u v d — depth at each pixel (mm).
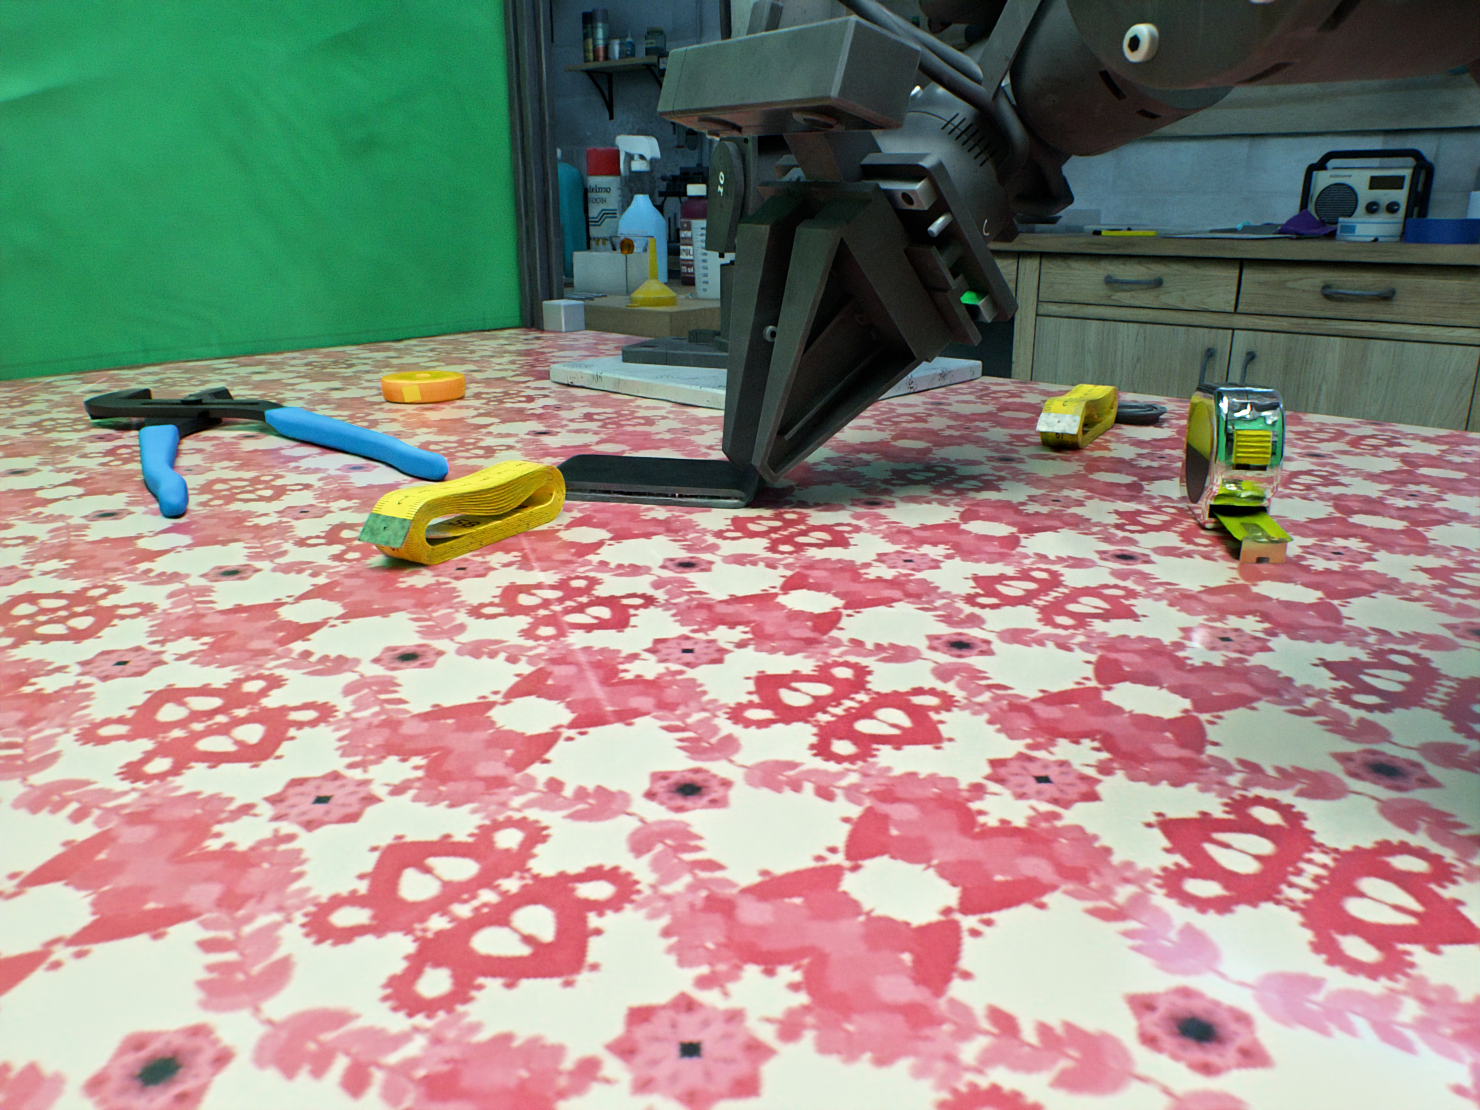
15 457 540
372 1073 160
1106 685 287
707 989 177
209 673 295
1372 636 319
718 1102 155
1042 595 352
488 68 1004
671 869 209
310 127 889
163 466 468
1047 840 218
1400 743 257
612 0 4491
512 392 719
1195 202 3259
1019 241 2911
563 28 4696
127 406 597
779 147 679
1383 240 2504
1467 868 209
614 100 4609
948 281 409
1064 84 386
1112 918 194
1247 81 174
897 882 205
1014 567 379
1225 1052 164
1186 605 343
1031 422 622
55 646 312
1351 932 191
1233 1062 162
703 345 770
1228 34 163
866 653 307
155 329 845
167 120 818
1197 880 205
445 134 990
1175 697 280
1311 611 338
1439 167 2863
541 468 423
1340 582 364
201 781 240
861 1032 168
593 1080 159
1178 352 2767
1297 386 2611
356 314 950
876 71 352
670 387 678
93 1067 161
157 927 192
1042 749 254
